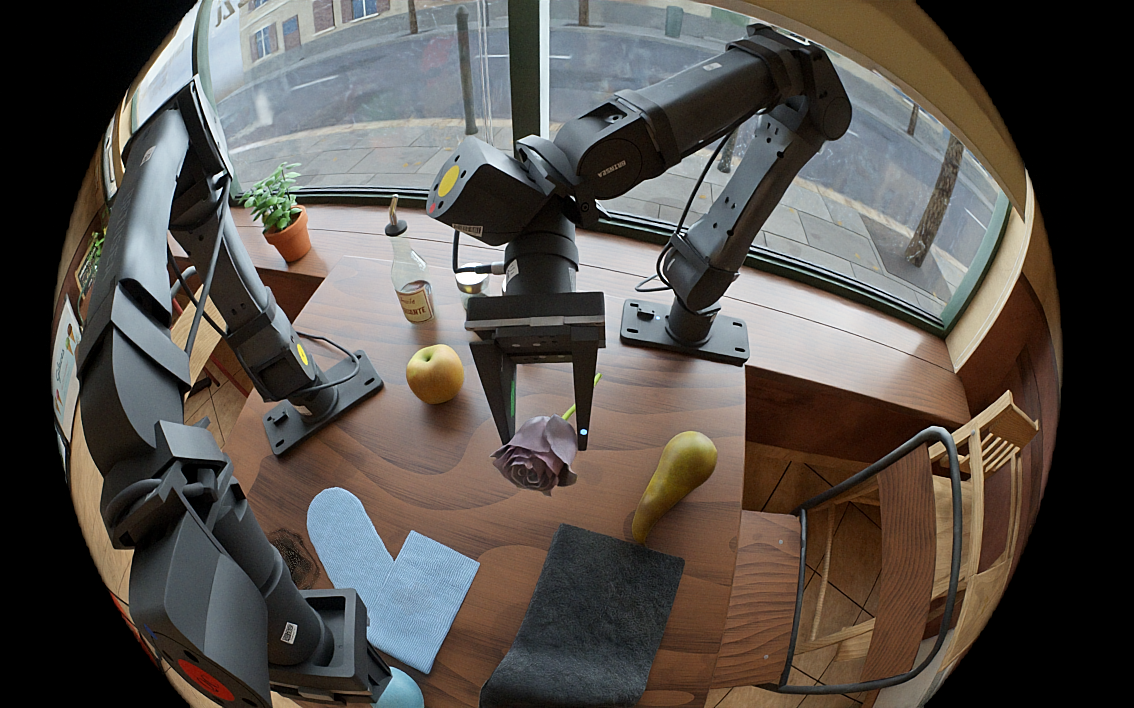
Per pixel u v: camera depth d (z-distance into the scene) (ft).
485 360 0.959
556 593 1.171
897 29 0.690
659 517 1.291
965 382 2.185
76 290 3.579
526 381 1.698
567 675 0.952
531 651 1.042
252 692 0.180
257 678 0.207
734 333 1.822
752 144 1.156
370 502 1.368
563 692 0.894
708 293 1.510
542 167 0.901
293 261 2.787
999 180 0.829
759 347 2.307
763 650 1.700
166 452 0.298
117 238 0.275
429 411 1.607
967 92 0.568
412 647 1.041
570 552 1.256
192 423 4.024
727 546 1.284
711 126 0.904
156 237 0.378
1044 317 0.889
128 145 0.305
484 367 0.968
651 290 1.753
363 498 1.375
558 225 1.037
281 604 0.430
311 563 1.194
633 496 1.413
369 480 1.420
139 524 0.237
